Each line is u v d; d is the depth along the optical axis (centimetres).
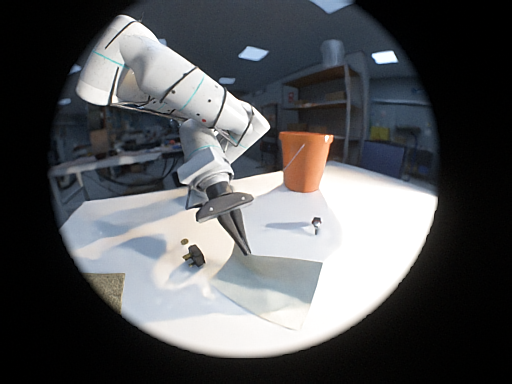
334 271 22.0
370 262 20.8
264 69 392.8
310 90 196.8
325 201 52.1
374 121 339.5
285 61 324.6
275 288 20.6
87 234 26.1
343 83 141.9
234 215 26.7
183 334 10.6
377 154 102.5
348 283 18.0
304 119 222.3
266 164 306.6
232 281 22.8
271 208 50.4
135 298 14.7
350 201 49.4
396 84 232.1
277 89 273.8
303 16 138.1
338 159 142.2
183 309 15.6
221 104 27.8
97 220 34.4
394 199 43.5
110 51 12.6
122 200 51.6
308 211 46.7
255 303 17.9
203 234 37.1
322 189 63.1
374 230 30.5
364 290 14.8
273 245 32.8
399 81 218.9
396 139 250.8
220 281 22.7
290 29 180.8
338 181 71.1
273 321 14.0
